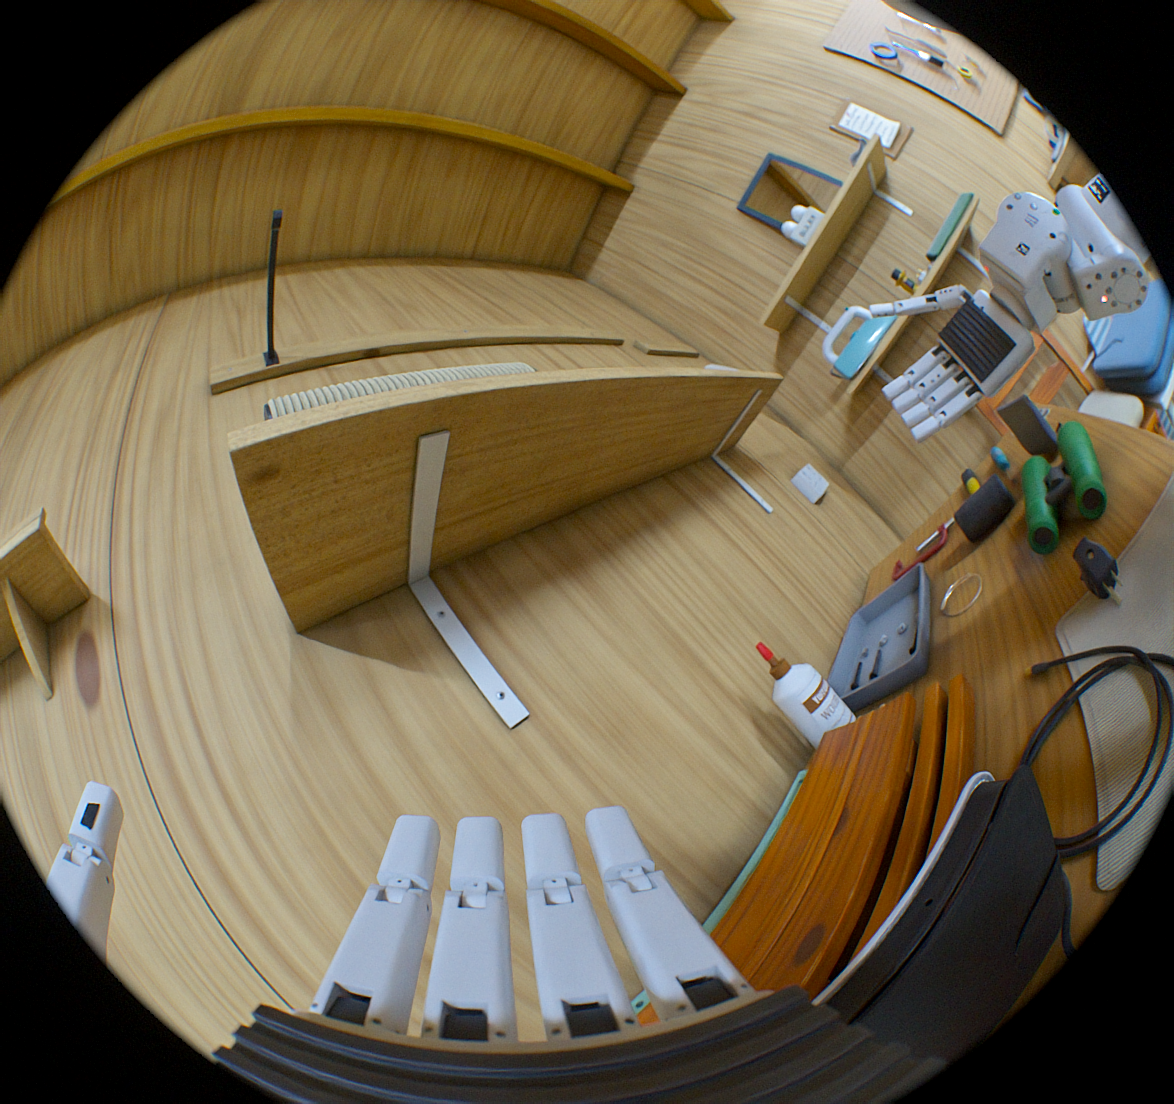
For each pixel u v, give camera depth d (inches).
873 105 17.50
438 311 33.28
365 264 37.77
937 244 21.46
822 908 5.59
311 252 33.30
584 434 16.15
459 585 16.23
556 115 35.07
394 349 25.30
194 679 8.87
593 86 31.83
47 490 6.44
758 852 10.83
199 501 12.67
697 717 16.37
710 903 10.73
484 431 11.81
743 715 17.28
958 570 15.71
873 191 27.01
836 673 19.06
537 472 15.95
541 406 12.79
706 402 22.61
